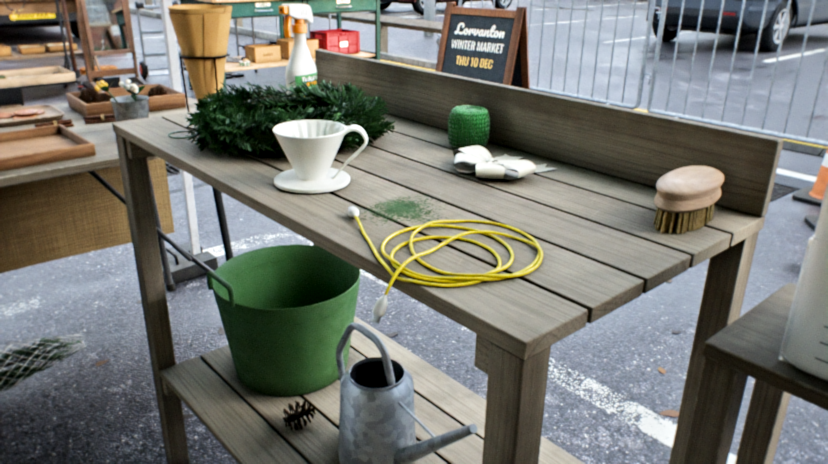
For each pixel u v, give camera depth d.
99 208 2.397
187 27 1.779
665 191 0.848
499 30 4.115
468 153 1.116
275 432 1.376
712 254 0.849
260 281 1.653
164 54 6.927
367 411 1.198
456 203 0.964
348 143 1.199
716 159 0.954
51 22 8.812
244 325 1.399
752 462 0.990
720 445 0.809
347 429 1.237
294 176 1.038
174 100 2.143
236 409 1.443
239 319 1.396
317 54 1.640
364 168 1.114
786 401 0.952
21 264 2.275
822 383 0.705
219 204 1.941
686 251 0.819
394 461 1.239
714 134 0.948
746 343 0.776
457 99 1.315
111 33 6.196
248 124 1.135
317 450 1.328
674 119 0.990
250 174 1.075
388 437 1.220
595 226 0.890
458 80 1.301
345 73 1.572
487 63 4.177
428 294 0.714
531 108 1.182
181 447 1.678
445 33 4.332
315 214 0.915
